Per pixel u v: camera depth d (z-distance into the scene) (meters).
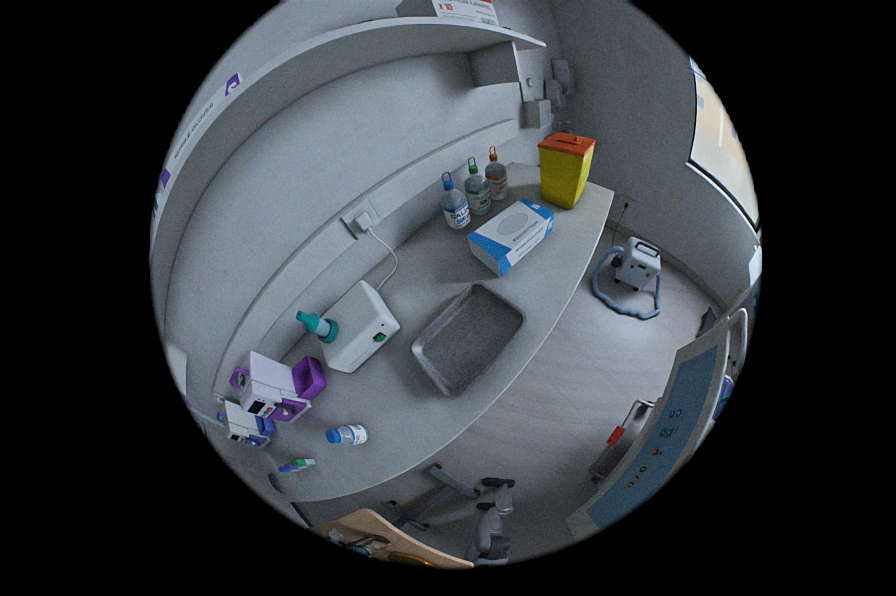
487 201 0.587
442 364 0.339
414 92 0.389
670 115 0.330
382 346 0.396
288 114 0.209
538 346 0.315
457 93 0.472
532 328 0.342
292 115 0.218
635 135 0.714
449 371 0.326
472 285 0.411
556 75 0.699
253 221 0.256
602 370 0.784
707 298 0.506
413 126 0.451
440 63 0.369
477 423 0.819
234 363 0.216
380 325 0.355
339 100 0.278
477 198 0.560
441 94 0.442
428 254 0.560
